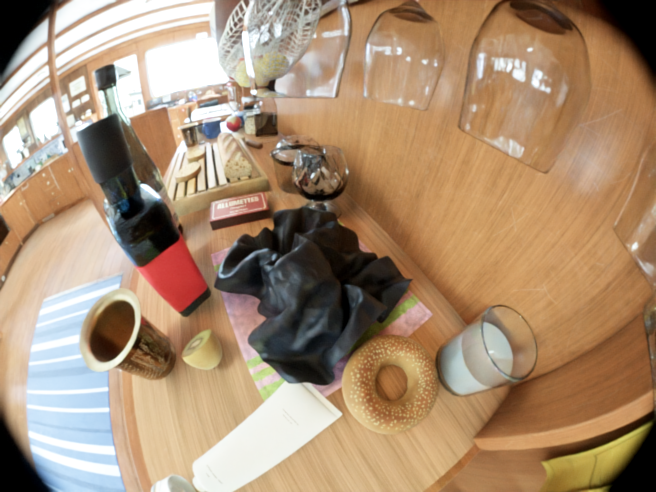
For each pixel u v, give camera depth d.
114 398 0.569
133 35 1.066
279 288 0.184
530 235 0.141
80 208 1.727
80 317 0.800
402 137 0.257
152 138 0.922
